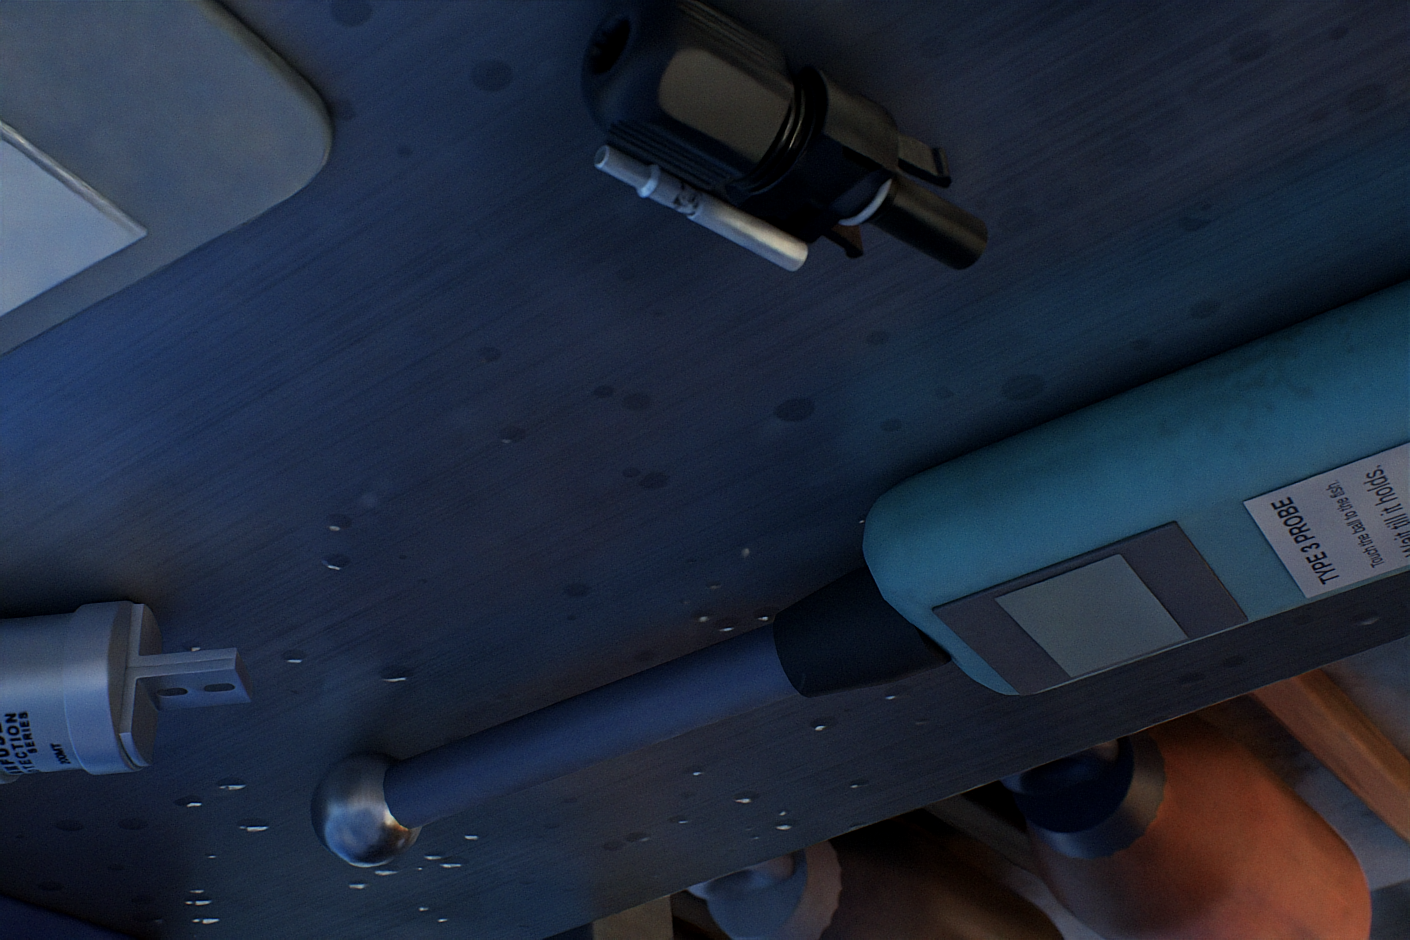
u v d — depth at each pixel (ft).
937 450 0.958
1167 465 0.874
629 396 0.896
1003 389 0.918
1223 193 0.808
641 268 0.818
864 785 1.306
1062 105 0.755
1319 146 0.788
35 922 1.332
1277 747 3.060
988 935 3.069
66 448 0.893
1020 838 3.042
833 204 0.721
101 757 0.965
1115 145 0.777
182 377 0.855
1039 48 0.727
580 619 1.075
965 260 0.767
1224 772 2.684
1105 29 0.721
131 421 0.880
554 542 1.002
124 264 0.768
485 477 0.944
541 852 1.358
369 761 1.161
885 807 1.342
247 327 0.829
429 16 0.687
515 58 0.708
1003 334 0.880
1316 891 2.860
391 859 1.165
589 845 1.355
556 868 1.386
